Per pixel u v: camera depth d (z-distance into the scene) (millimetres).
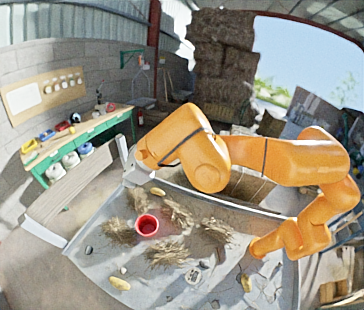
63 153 1018
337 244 595
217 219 639
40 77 759
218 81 3445
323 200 202
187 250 491
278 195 1713
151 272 387
